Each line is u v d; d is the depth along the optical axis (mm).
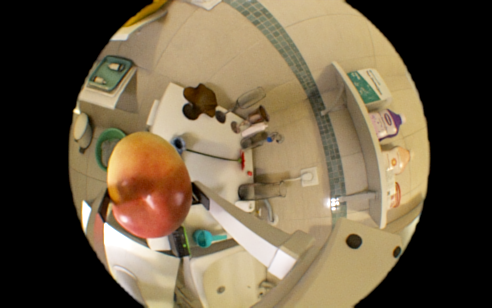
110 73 176
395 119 217
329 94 552
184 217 79
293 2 145
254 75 495
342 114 499
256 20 241
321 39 276
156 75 389
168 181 65
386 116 250
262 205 703
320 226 477
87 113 277
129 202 50
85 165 338
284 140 694
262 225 61
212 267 471
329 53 330
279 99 655
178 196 71
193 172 427
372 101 295
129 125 674
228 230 70
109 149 599
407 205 169
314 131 590
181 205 73
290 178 632
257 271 515
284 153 680
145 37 182
